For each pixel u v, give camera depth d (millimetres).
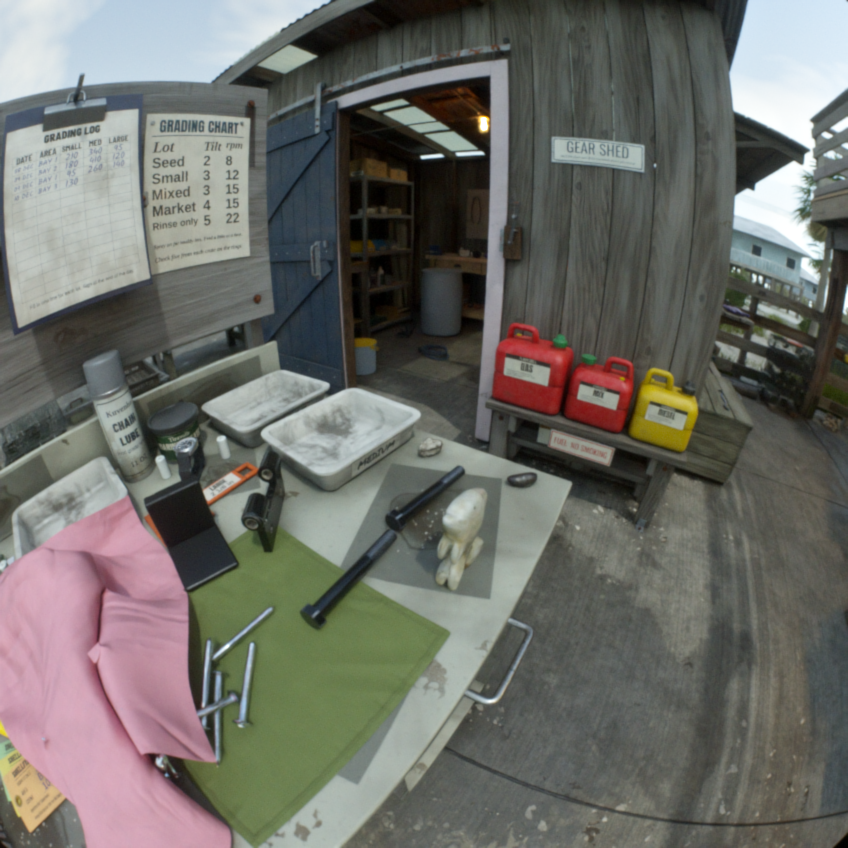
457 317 4048
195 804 113
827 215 1526
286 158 2040
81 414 2319
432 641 288
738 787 365
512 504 453
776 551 1186
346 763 184
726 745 525
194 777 144
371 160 3229
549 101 1172
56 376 352
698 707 695
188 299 528
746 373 3107
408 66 1349
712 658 840
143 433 517
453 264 4119
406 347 3750
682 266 1199
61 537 276
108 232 328
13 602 160
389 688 246
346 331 2483
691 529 1444
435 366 3277
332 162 1873
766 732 483
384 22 1226
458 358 3473
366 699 236
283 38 1326
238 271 597
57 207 248
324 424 606
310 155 1908
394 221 4532
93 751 93
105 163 283
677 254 1191
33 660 147
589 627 1084
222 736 184
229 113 439
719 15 501
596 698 836
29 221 218
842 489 1446
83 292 322
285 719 211
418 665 266
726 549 1286
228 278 584
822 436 2156
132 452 441
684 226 1120
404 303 5283
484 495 345
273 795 150
